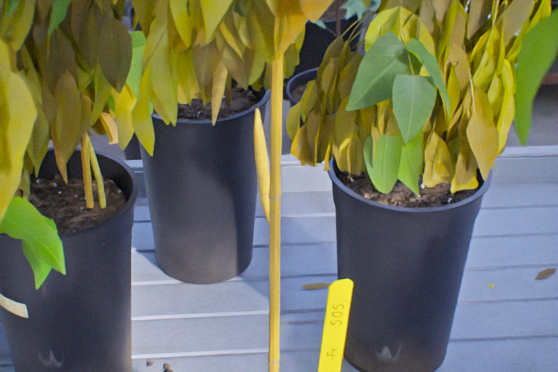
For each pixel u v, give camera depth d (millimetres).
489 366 1114
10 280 951
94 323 988
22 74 842
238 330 1158
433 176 937
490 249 1295
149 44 672
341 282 753
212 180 1138
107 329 1005
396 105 832
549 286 1234
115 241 954
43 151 881
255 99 1188
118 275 985
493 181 1421
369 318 1050
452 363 1118
